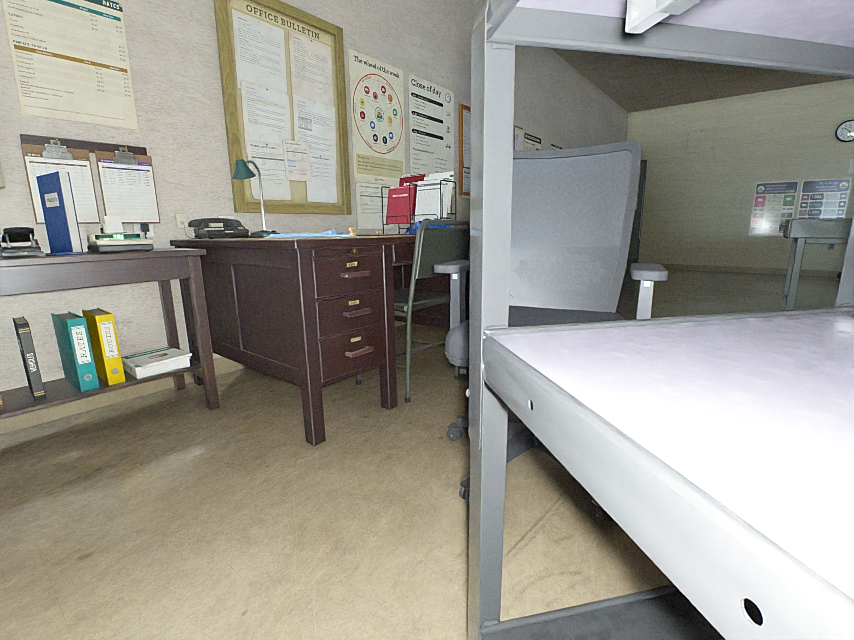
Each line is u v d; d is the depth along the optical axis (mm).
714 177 7347
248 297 1708
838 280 6130
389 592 924
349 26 2763
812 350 437
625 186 1447
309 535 1104
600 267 1507
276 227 2546
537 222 1606
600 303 1497
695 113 7346
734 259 7382
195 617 862
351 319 1628
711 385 346
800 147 6542
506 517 1164
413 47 3256
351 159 2927
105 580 954
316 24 2529
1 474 1385
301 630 834
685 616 641
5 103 1562
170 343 2082
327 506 1222
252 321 1724
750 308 4078
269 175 2443
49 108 1664
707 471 225
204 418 1815
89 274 1483
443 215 2745
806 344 459
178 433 1679
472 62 447
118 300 1950
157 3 1905
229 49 2152
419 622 850
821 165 6423
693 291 5211
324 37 2611
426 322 2532
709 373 375
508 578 957
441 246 1870
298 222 2662
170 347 2013
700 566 185
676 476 207
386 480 1348
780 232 6902
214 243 1750
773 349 443
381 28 2979
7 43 1541
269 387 2174
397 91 3182
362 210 3064
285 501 1246
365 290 1681
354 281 1614
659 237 8085
